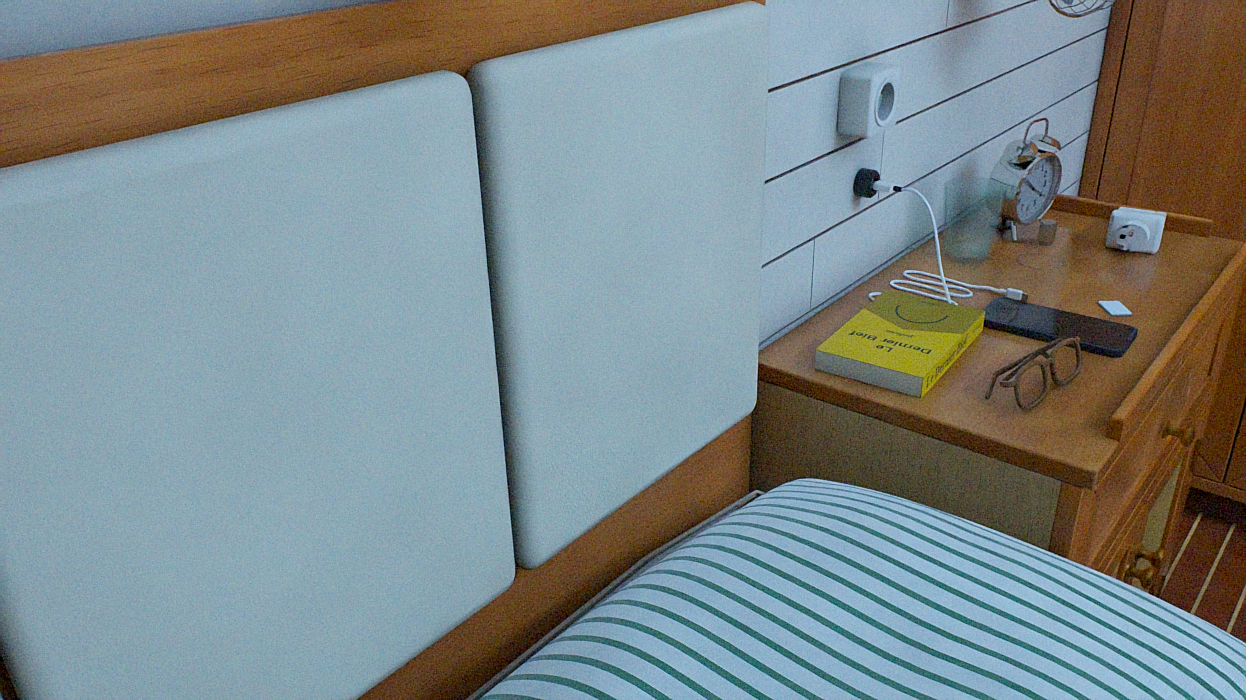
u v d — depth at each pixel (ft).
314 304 1.809
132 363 1.575
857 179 3.671
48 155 1.499
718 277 2.841
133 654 1.713
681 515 3.250
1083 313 3.637
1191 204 5.635
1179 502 4.591
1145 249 4.119
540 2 2.182
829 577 2.255
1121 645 2.088
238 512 1.801
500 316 2.240
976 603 2.172
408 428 2.069
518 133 2.088
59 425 1.512
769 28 2.718
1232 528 6.172
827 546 2.356
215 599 1.813
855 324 3.442
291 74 1.770
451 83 1.932
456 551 2.286
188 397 1.665
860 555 2.318
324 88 1.828
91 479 1.573
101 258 1.494
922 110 4.008
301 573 1.951
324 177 1.755
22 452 1.480
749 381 3.143
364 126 1.791
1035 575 2.266
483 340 2.171
